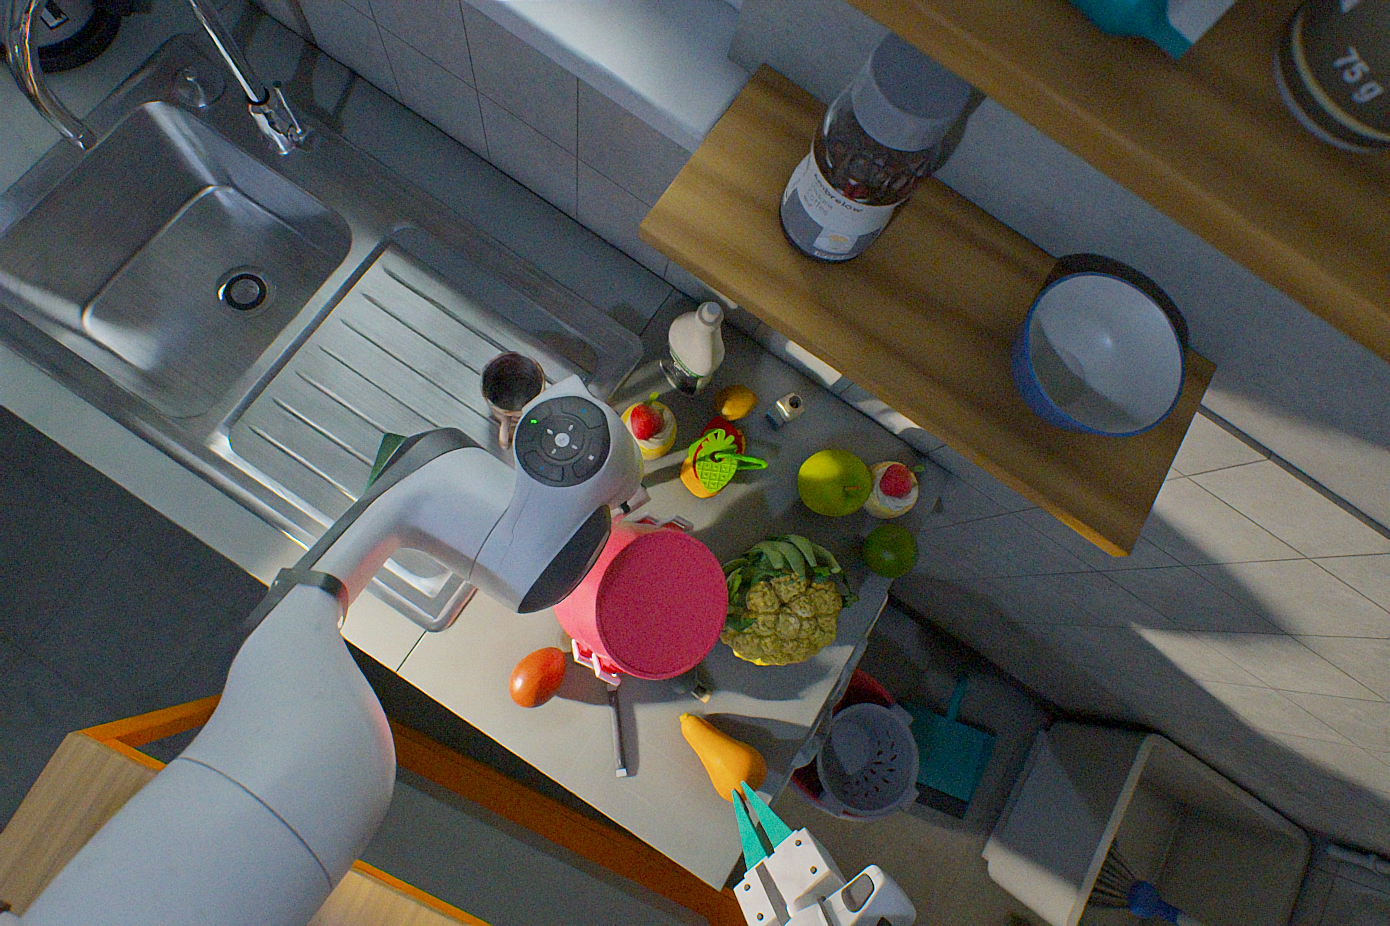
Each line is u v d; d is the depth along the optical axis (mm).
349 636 872
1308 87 281
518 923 1372
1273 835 1507
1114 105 280
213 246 1118
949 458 985
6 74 958
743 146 577
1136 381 543
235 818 337
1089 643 1275
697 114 600
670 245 551
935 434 560
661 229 552
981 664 1832
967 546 1217
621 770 877
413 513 539
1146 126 280
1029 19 283
